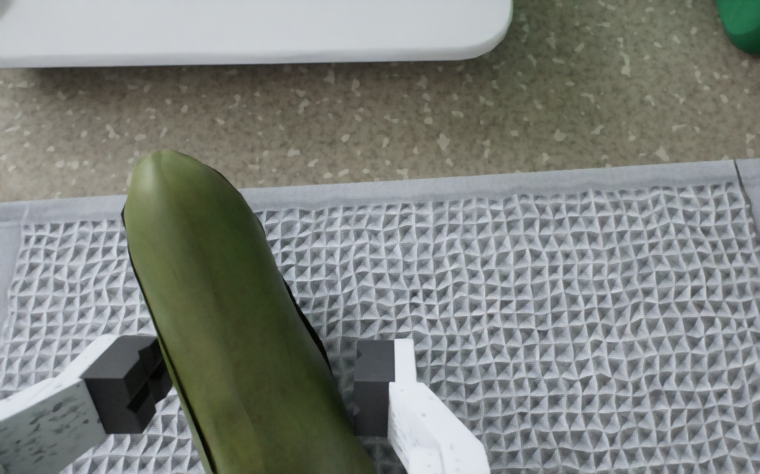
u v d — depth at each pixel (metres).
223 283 0.092
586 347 0.124
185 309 0.090
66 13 0.144
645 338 0.124
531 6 0.163
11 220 0.139
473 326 0.126
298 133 0.149
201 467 0.117
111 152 0.149
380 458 0.117
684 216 0.135
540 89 0.153
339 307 0.129
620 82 0.153
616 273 0.130
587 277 0.130
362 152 0.147
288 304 0.102
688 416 0.118
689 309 0.127
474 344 0.125
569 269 0.131
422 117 0.150
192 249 0.092
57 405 0.083
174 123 0.152
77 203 0.140
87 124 0.152
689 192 0.137
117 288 0.132
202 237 0.094
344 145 0.148
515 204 0.137
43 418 0.081
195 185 0.099
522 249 0.133
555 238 0.134
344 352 0.125
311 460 0.086
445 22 0.140
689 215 0.135
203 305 0.090
